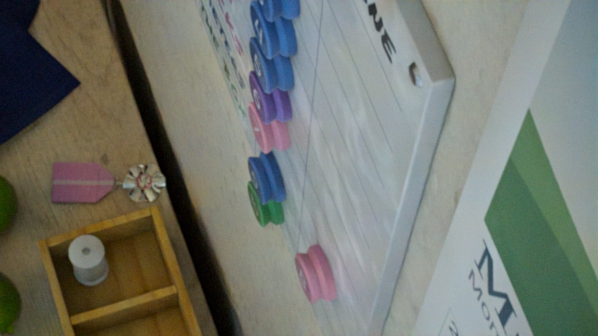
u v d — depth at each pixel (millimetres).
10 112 1242
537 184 352
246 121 755
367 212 539
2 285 1138
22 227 1208
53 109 1252
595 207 318
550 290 366
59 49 1275
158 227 1169
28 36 1270
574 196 329
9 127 1233
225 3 705
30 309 1179
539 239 363
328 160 580
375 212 526
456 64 405
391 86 450
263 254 907
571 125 317
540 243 363
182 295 1147
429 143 446
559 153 330
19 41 1264
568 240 342
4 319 1135
